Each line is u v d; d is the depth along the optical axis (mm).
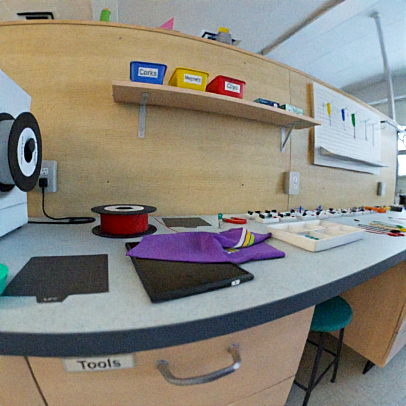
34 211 698
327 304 707
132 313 227
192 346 254
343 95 1235
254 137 1003
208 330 230
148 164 843
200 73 711
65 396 196
